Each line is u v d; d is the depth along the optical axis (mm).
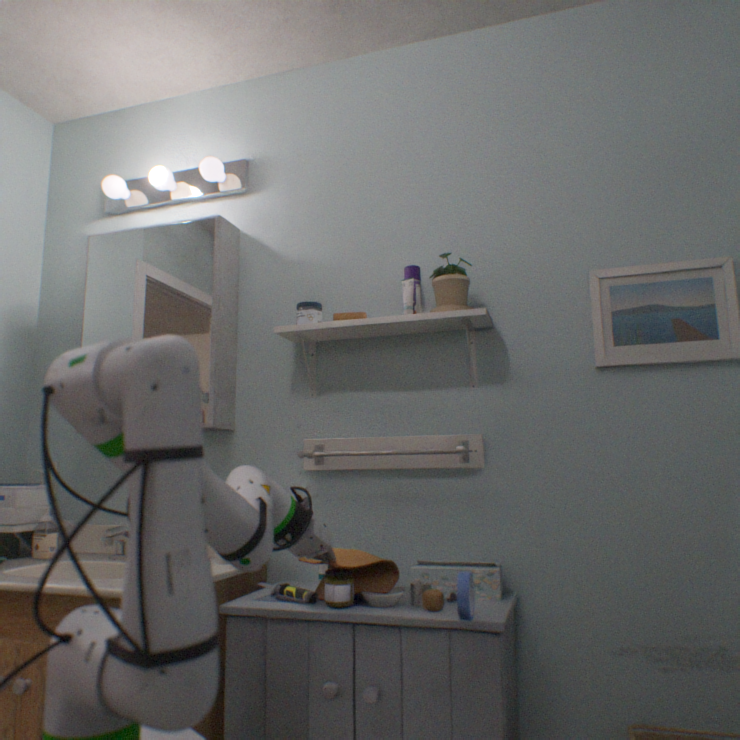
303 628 1379
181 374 820
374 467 1722
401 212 1842
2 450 2039
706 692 1418
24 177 2193
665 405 1540
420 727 1270
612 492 1546
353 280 1855
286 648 1383
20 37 1871
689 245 1581
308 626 1377
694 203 1593
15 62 1984
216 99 2121
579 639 1517
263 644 1401
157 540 786
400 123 1890
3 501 1837
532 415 1635
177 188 2077
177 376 816
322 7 1769
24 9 1758
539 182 1728
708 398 1513
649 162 1644
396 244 1831
